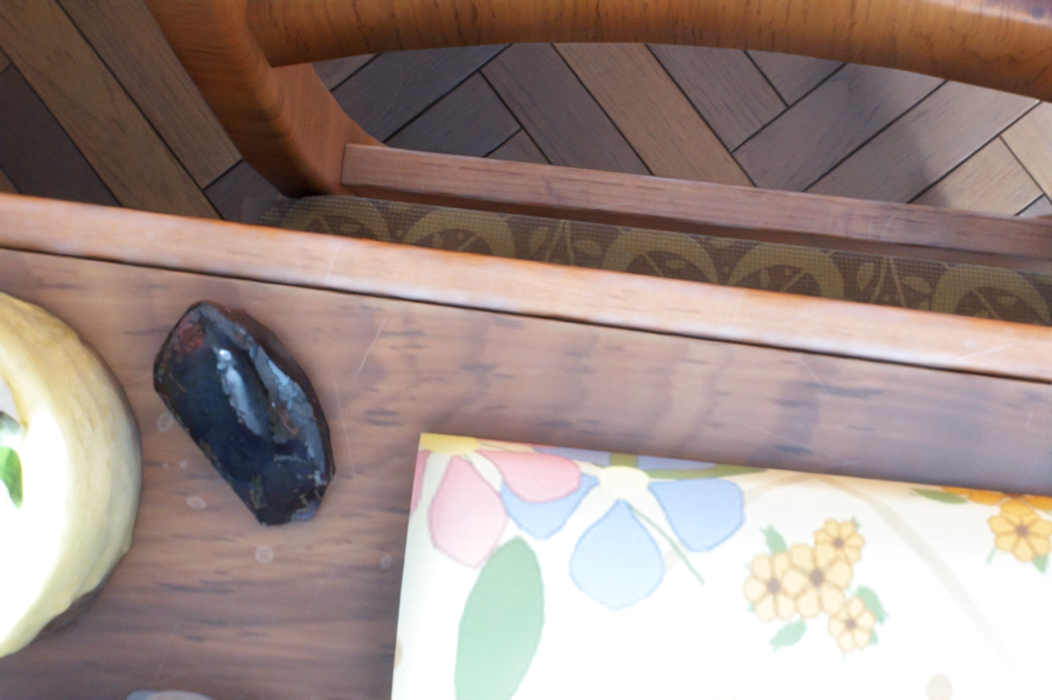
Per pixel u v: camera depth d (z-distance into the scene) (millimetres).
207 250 321
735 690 291
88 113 1082
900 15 453
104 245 322
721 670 292
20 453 283
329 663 319
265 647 319
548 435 318
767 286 598
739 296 318
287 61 494
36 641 319
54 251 324
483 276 319
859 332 316
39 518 284
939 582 294
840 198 636
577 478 300
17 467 261
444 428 319
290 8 458
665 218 639
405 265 320
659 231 614
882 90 1065
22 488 255
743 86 1068
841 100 1066
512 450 304
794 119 1067
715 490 300
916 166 1063
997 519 299
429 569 295
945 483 315
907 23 457
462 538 296
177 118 1080
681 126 1069
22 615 287
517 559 295
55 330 309
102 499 298
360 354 320
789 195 637
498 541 296
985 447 315
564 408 318
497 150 1073
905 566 295
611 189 639
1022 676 290
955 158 1062
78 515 290
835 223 636
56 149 1083
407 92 1076
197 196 1079
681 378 317
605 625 293
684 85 1070
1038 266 653
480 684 294
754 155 1067
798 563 295
